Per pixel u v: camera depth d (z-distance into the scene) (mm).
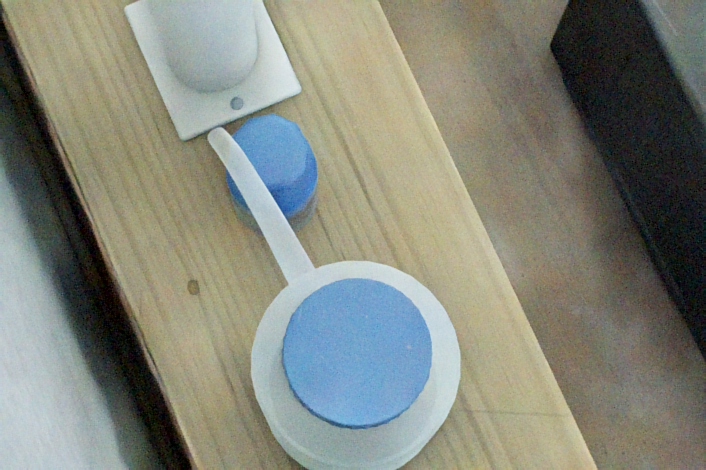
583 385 913
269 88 746
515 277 924
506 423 724
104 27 756
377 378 583
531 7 954
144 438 890
